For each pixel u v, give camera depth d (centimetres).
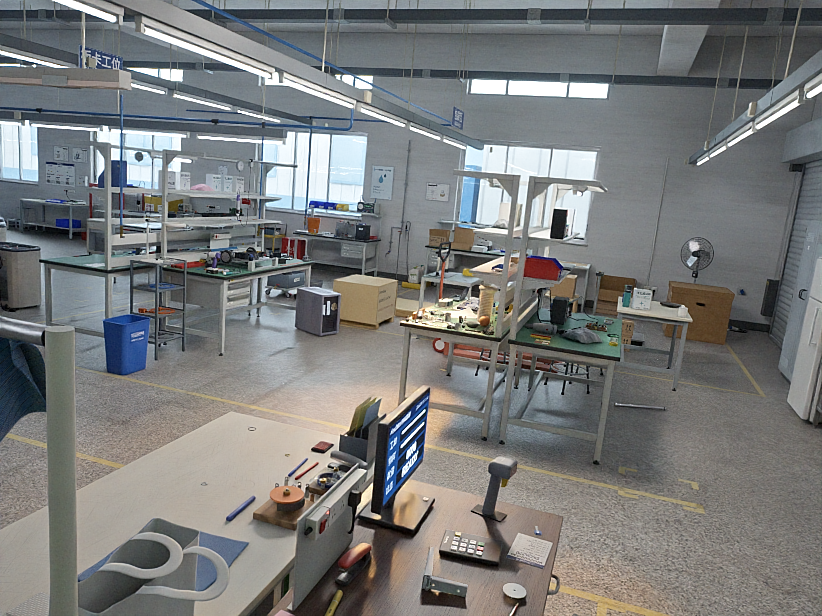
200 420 445.7
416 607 152.8
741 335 955.2
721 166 987.0
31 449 378.9
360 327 778.7
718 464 451.2
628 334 775.9
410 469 198.8
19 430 403.3
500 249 1103.8
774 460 468.3
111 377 517.6
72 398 66.9
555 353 429.9
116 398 472.7
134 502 186.6
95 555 160.0
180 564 125.2
